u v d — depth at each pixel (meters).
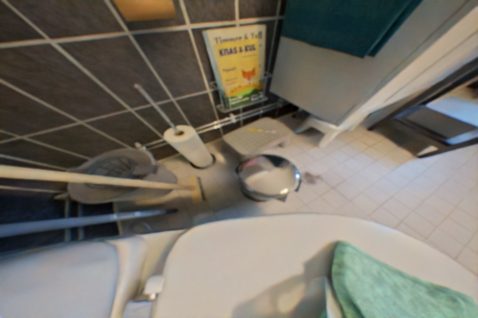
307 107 0.545
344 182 0.660
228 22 0.358
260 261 0.161
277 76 0.570
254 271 0.155
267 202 0.601
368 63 0.325
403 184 0.652
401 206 0.588
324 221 0.191
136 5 0.223
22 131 0.351
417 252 0.167
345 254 0.149
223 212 0.576
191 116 0.576
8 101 0.295
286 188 0.362
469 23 0.252
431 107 0.647
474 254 0.484
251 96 0.576
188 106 0.525
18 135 0.354
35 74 0.280
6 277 0.097
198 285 0.148
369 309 0.107
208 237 0.178
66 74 0.301
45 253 0.128
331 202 0.600
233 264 0.159
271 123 0.697
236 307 0.137
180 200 0.609
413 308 0.118
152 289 0.149
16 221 0.319
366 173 0.690
